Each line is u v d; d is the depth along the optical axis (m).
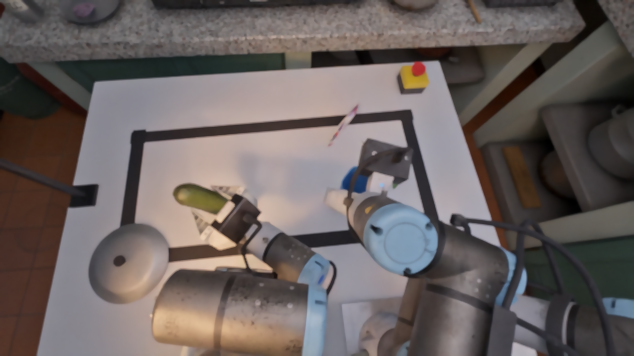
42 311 1.247
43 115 1.577
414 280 0.482
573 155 1.100
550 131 1.174
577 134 1.134
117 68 1.006
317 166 0.752
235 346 0.264
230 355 0.272
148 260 0.635
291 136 0.783
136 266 0.627
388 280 0.653
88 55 0.896
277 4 0.929
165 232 0.682
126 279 0.618
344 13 0.921
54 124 1.584
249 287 0.283
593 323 0.303
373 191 0.376
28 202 1.421
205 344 0.266
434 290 0.267
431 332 0.249
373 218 0.258
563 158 1.124
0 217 1.391
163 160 0.749
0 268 1.307
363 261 0.667
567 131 1.138
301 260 0.423
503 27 0.914
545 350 0.336
